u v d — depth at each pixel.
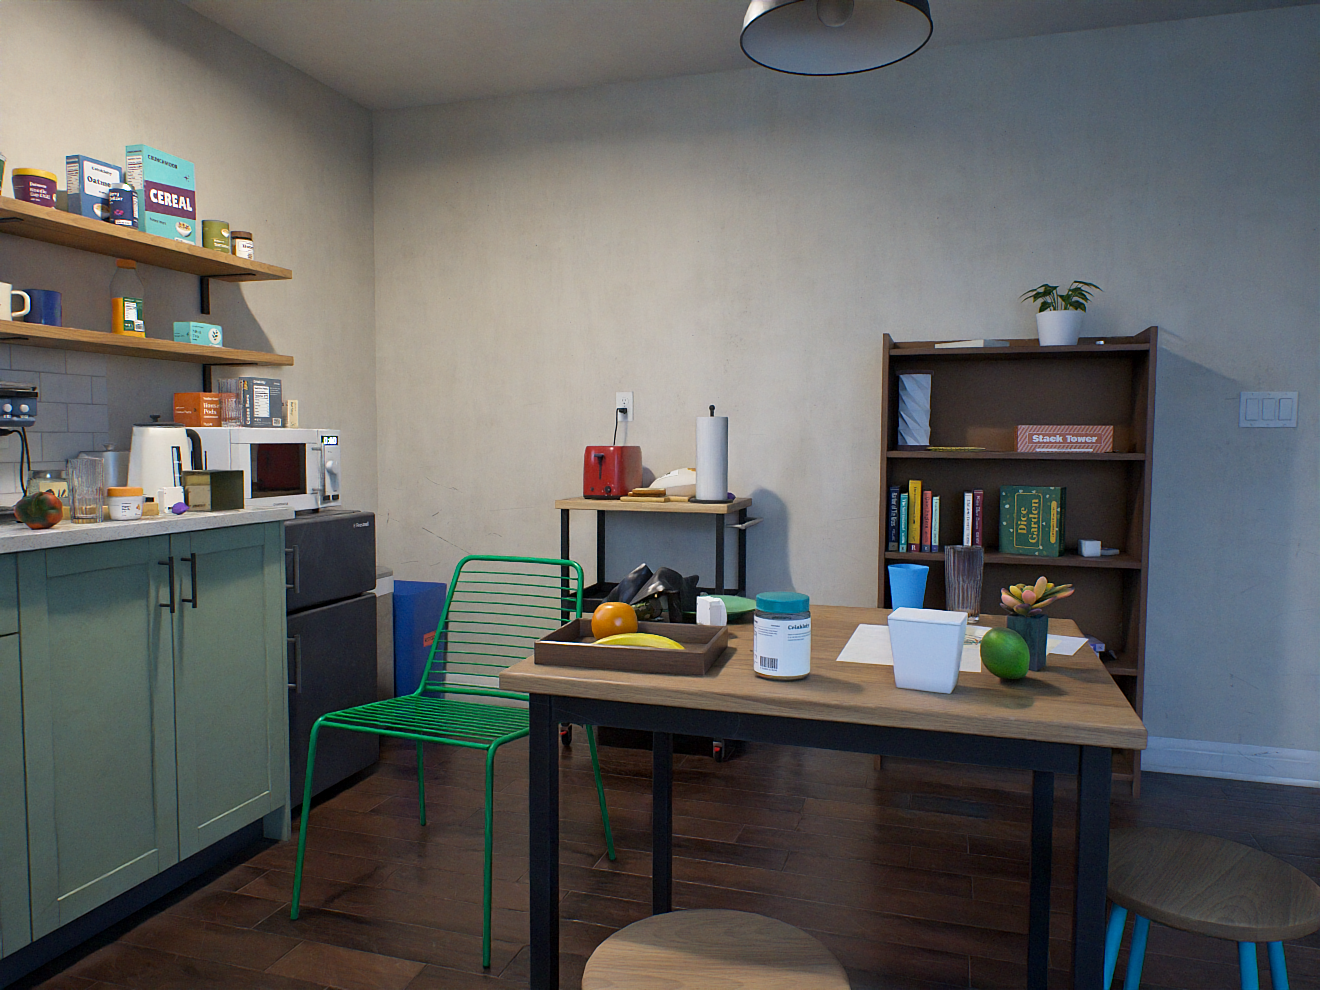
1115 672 2.852
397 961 1.944
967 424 3.195
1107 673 1.349
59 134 2.500
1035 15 2.933
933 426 3.228
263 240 3.245
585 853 2.453
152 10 2.777
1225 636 3.021
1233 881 1.356
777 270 3.378
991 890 2.264
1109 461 3.071
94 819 1.954
